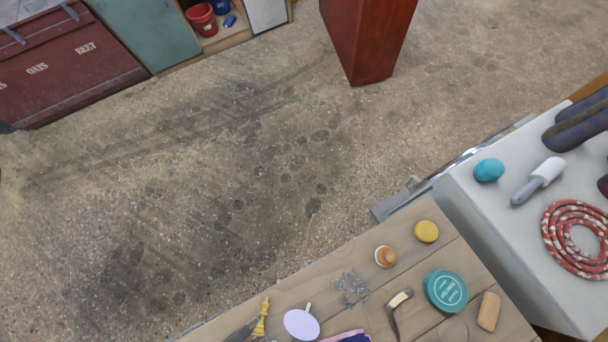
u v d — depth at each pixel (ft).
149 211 5.346
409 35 7.153
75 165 6.006
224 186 5.485
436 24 7.289
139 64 6.536
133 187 5.628
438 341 1.768
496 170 1.926
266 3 6.759
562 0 7.437
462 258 1.996
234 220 5.135
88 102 6.671
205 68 7.141
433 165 5.355
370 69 5.833
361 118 6.009
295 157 5.675
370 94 6.305
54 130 6.562
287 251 4.798
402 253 2.047
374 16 4.469
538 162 2.183
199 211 5.272
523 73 6.280
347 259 2.057
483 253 2.297
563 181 2.092
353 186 5.281
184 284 4.658
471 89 6.164
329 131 5.914
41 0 4.770
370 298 1.921
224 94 6.649
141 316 4.461
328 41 7.263
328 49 7.118
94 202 5.532
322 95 6.398
